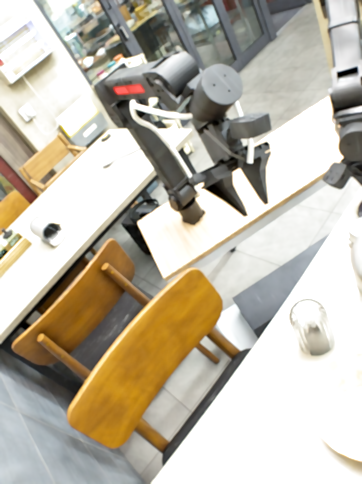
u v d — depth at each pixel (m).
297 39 3.323
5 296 1.299
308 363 0.591
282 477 0.497
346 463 0.467
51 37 2.036
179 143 1.404
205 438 0.596
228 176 0.515
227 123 0.528
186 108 0.541
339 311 0.622
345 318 0.608
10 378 1.210
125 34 2.573
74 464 0.972
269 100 2.772
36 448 0.882
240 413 0.595
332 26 0.598
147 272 2.136
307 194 0.879
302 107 2.464
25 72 2.108
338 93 0.588
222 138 0.525
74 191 1.588
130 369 0.796
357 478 0.449
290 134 1.025
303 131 1.002
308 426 0.525
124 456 1.412
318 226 1.700
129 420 0.807
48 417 1.159
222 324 1.444
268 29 3.524
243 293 1.367
